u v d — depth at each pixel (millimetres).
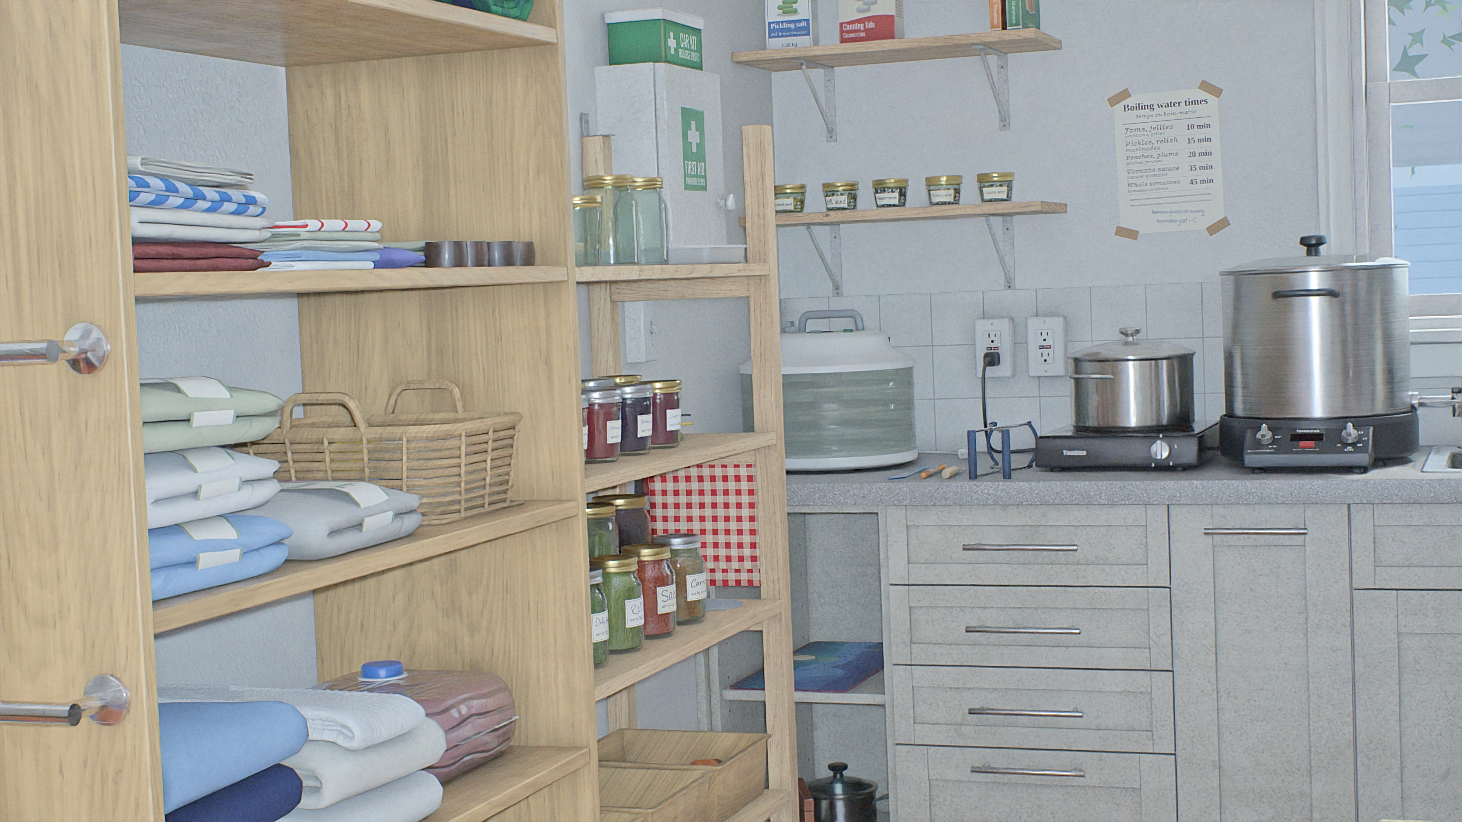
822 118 4447
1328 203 4097
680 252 3307
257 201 1997
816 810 4316
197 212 1896
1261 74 4138
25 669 1818
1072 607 3748
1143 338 4242
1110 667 3732
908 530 3849
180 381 1911
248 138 2639
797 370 4010
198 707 2024
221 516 1962
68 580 1796
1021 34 4041
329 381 2706
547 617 2624
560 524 2609
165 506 1853
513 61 2588
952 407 4385
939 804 3864
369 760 2134
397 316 2666
